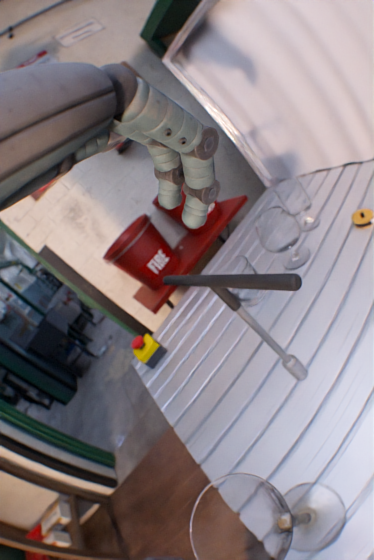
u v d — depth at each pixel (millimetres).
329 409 283
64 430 2356
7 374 2972
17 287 4476
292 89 549
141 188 1194
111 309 1195
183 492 1032
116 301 1208
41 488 1071
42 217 994
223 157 1393
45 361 2848
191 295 782
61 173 79
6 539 523
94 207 1101
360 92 427
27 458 1027
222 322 584
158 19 826
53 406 3070
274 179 880
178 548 785
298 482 239
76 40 881
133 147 1143
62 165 75
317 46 396
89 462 1351
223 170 1403
